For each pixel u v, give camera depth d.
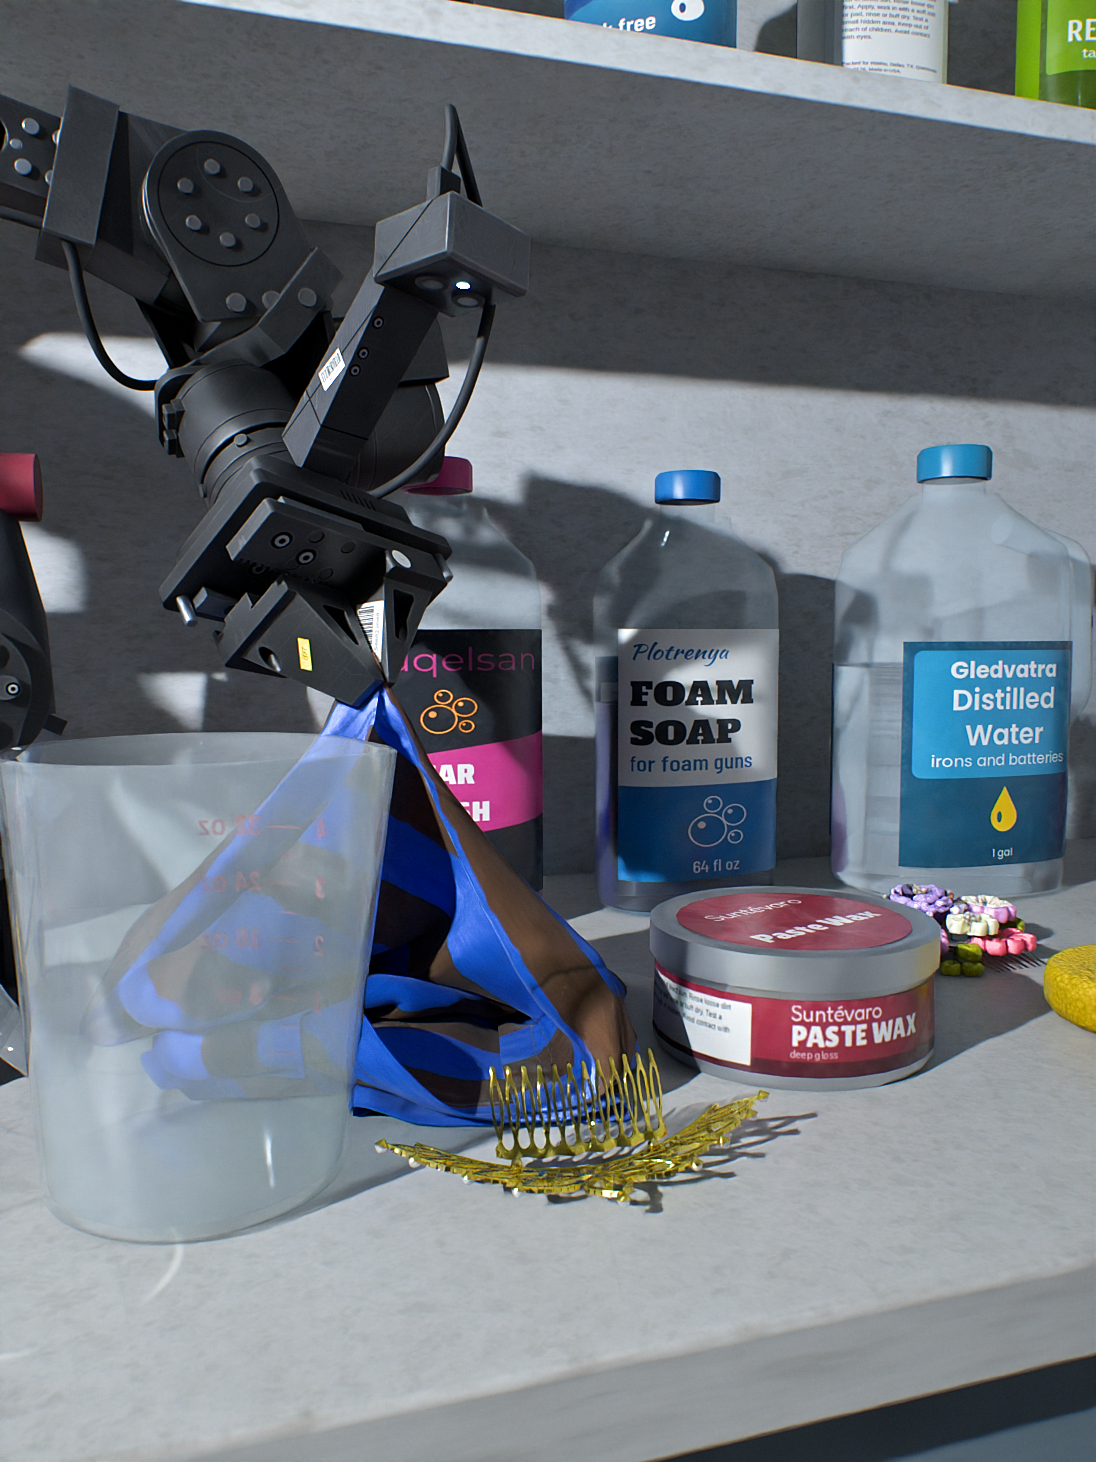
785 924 0.456
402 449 0.503
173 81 0.546
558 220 0.730
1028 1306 0.297
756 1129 0.383
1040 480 0.914
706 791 0.671
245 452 0.455
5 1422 0.241
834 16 0.688
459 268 0.395
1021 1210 0.328
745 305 0.824
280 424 0.468
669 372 0.811
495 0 0.752
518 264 0.410
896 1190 0.340
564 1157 0.363
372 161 0.639
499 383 0.774
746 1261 0.302
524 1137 0.378
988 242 0.774
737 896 0.506
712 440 0.825
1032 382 0.904
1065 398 0.915
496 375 0.773
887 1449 0.312
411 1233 0.317
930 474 0.726
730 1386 0.272
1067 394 0.915
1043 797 0.712
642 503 0.813
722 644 0.668
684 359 0.813
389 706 0.429
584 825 0.819
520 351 0.777
